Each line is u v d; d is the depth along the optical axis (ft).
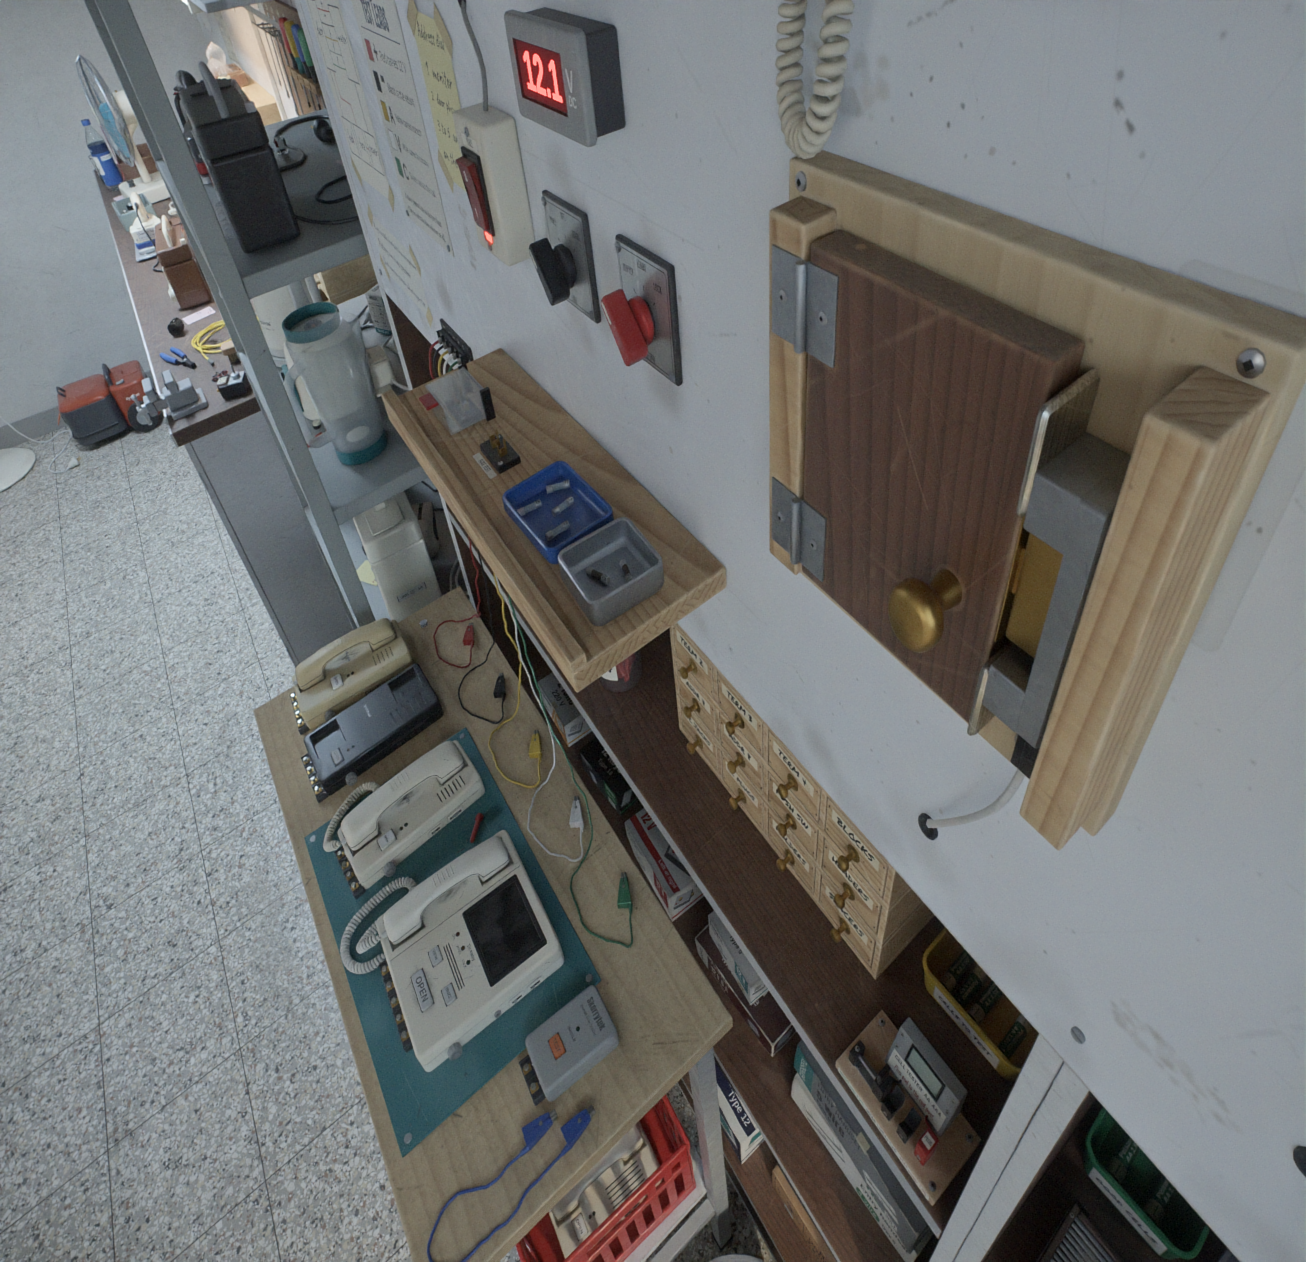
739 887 2.911
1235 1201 1.141
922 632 0.944
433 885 3.277
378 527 5.244
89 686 8.859
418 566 5.453
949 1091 2.249
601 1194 4.408
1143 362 0.741
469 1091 2.956
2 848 7.512
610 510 1.881
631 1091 2.917
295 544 7.440
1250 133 0.652
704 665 2.896
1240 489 0.709
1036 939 1.313
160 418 12.846
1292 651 0.778
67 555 10.557
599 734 3.454
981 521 0.908
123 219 9.656
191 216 3.535
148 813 7.622
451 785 3.761
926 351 0.884
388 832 3.608
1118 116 0.732
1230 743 0.873
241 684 8.662
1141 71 0.702
